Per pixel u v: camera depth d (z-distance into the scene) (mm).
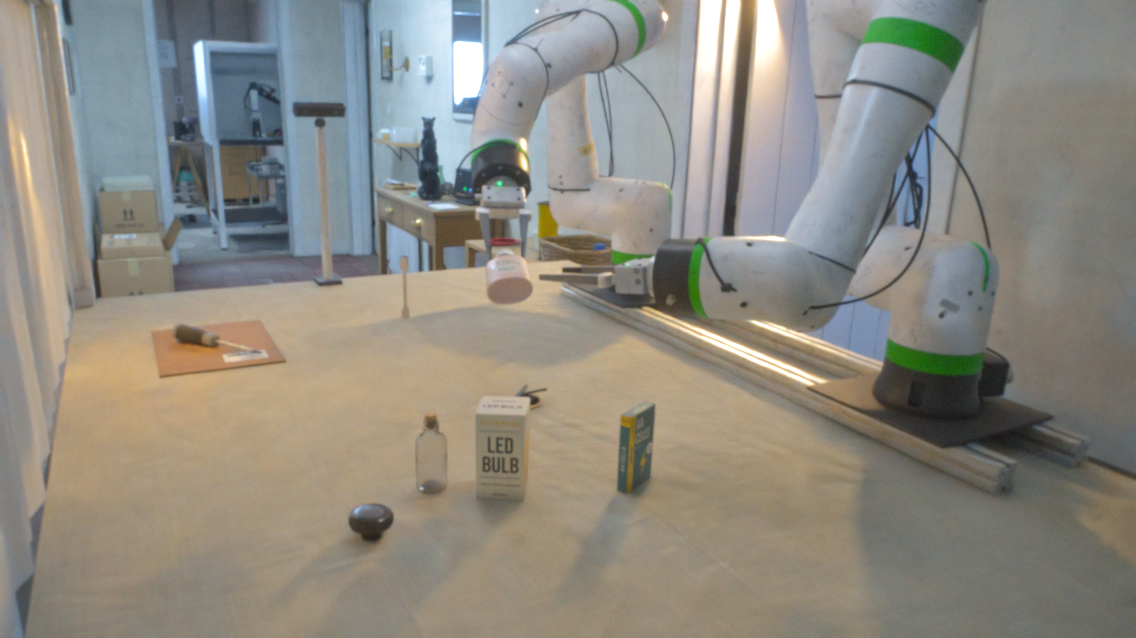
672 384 1406
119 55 5586
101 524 911
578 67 1432
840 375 1464
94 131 5636
